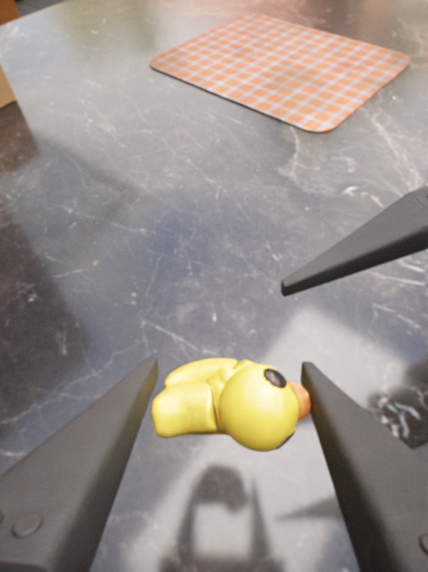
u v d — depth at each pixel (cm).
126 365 27.8
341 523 21.5
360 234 15.1
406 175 40.0
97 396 26.4
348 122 46.5
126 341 29.0
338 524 21.5
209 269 33.0
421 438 24.1
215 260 33.7
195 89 52.6
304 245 34.4
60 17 70.8
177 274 32.8
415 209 15.2
